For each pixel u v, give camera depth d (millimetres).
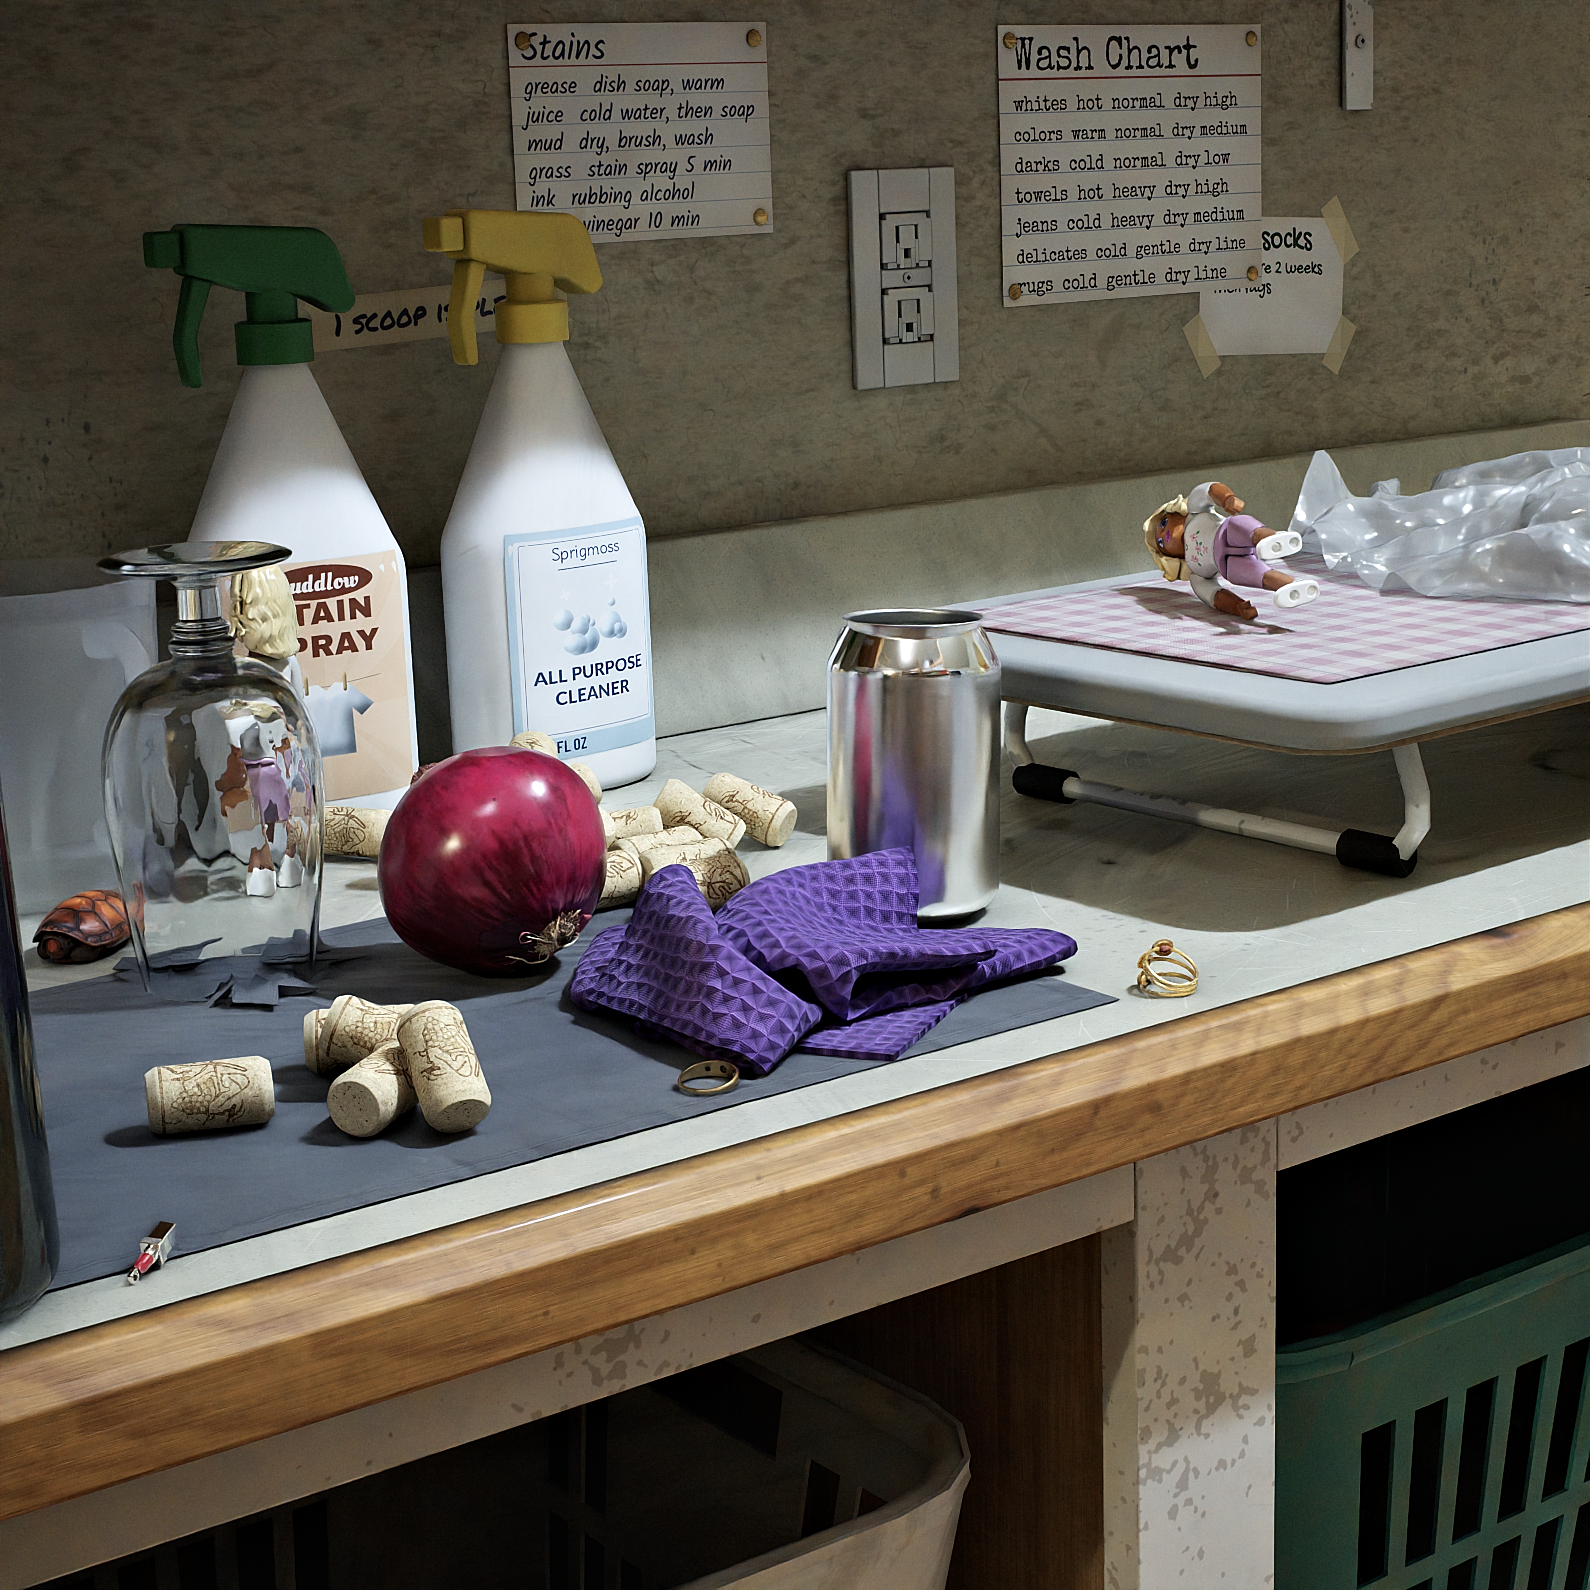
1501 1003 1036
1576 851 1161
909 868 1023
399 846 1009
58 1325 740
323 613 1229
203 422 1295
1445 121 1752
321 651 1232
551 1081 918
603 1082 916
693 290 1442
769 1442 1255
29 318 1239
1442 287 1774
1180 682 1097
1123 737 1412
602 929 1095
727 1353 890
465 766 1015
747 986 925
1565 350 1854
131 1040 977
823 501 1513
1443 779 1296
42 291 1240
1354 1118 1051
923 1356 1151
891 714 1058
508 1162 846
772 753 1406
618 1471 1258
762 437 1482
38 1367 720
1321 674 1093
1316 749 1049
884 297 1508
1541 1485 1244
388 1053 883
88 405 1261
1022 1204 956
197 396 1291
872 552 1512
